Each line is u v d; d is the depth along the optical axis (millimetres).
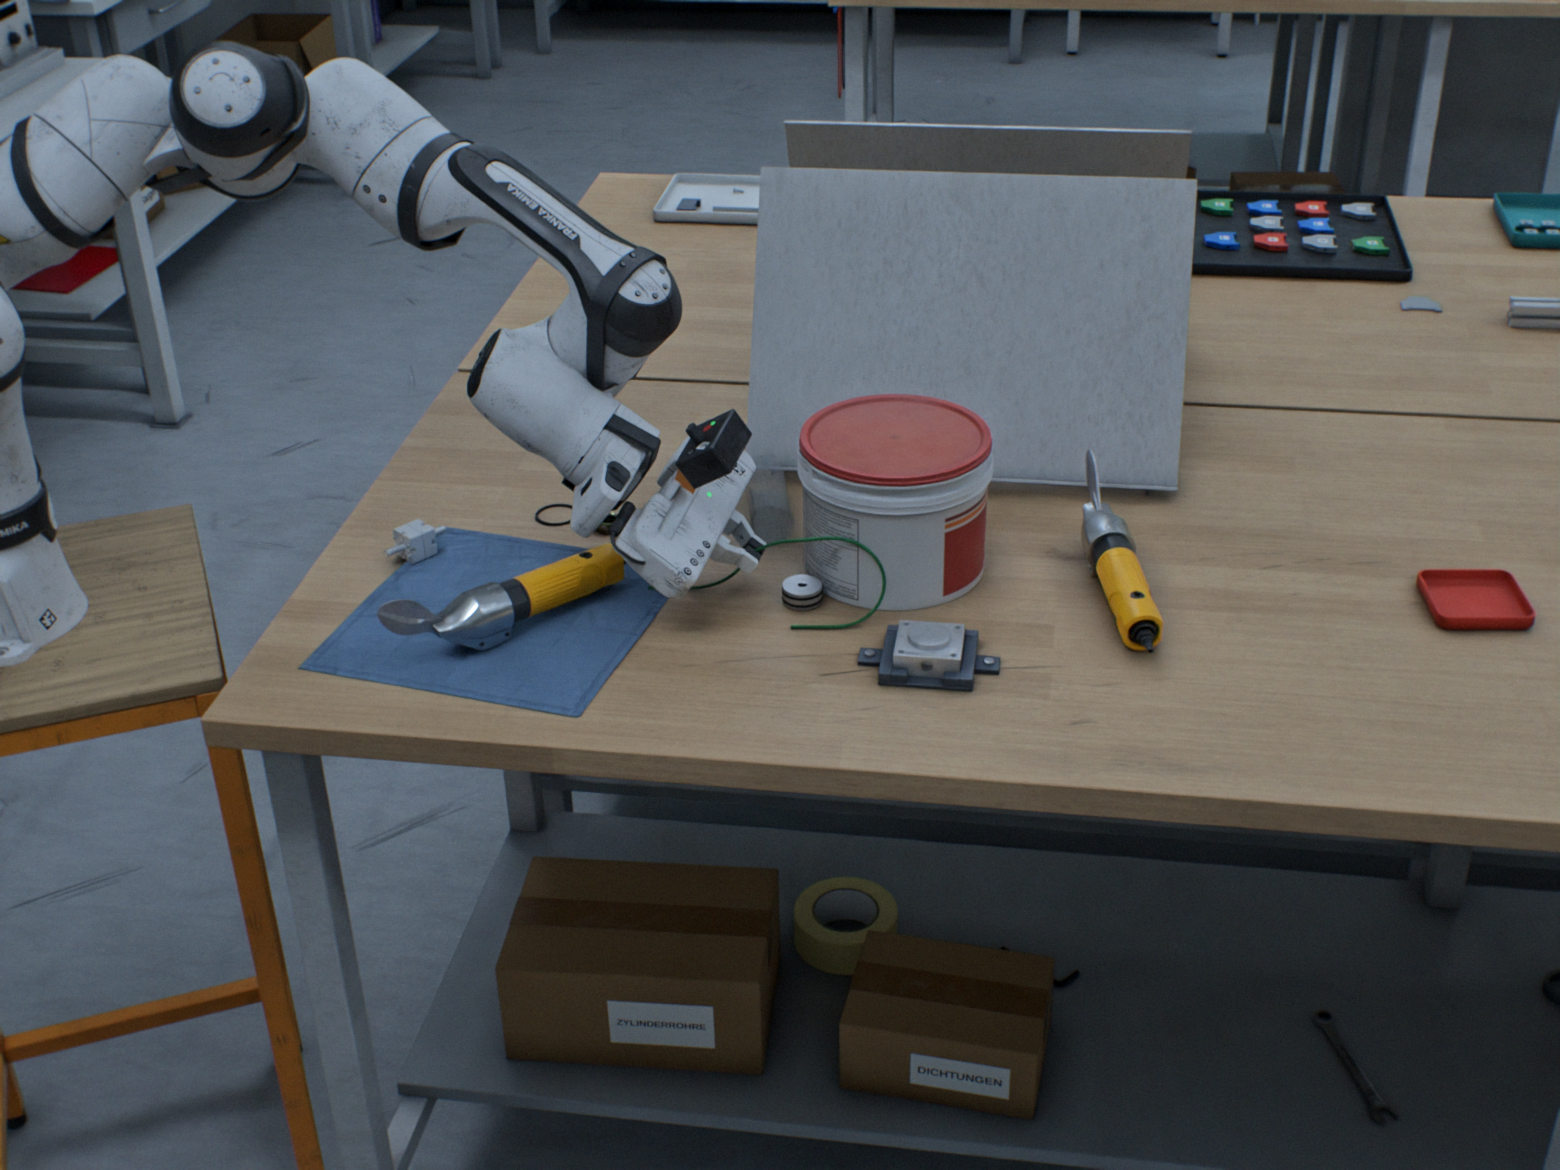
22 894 2794
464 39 6494
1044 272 1976
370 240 5177
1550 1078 2113
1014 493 1987
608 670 1707
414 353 4498
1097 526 1816
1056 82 6355
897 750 1593
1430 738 1590
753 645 1741
